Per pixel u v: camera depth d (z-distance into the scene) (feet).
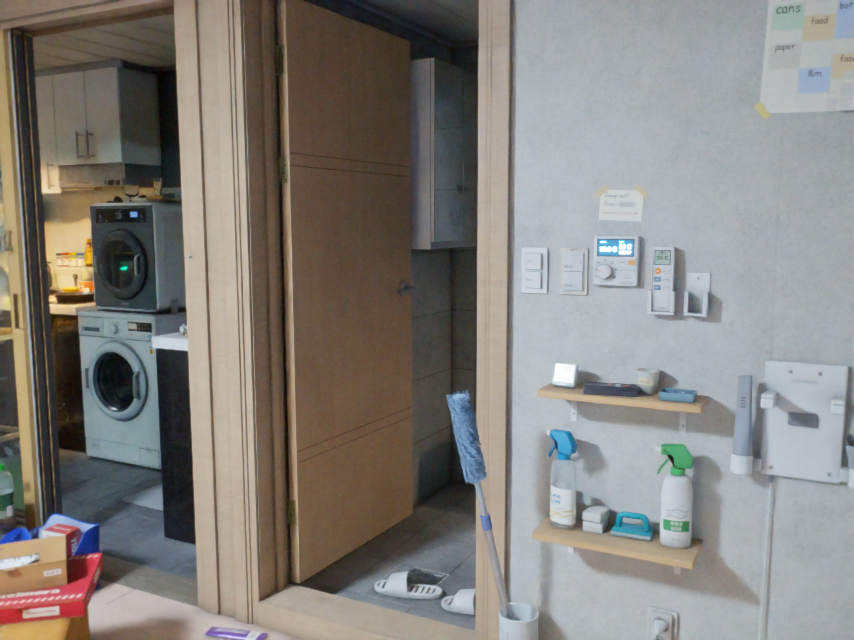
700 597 6.495
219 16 8.014
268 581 8.823
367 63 9.653
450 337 13.283
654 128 6.246
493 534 7.237
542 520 7.068
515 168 6.814
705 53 6.013
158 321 13.824
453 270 13.157
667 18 6.110
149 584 9.738
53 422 10.633
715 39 5.970
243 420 8.495
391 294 10.445
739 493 6.260
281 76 8.429
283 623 8.552
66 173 16.391
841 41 5.591
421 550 10.826
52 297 16.741
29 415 10.306
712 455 6.323
